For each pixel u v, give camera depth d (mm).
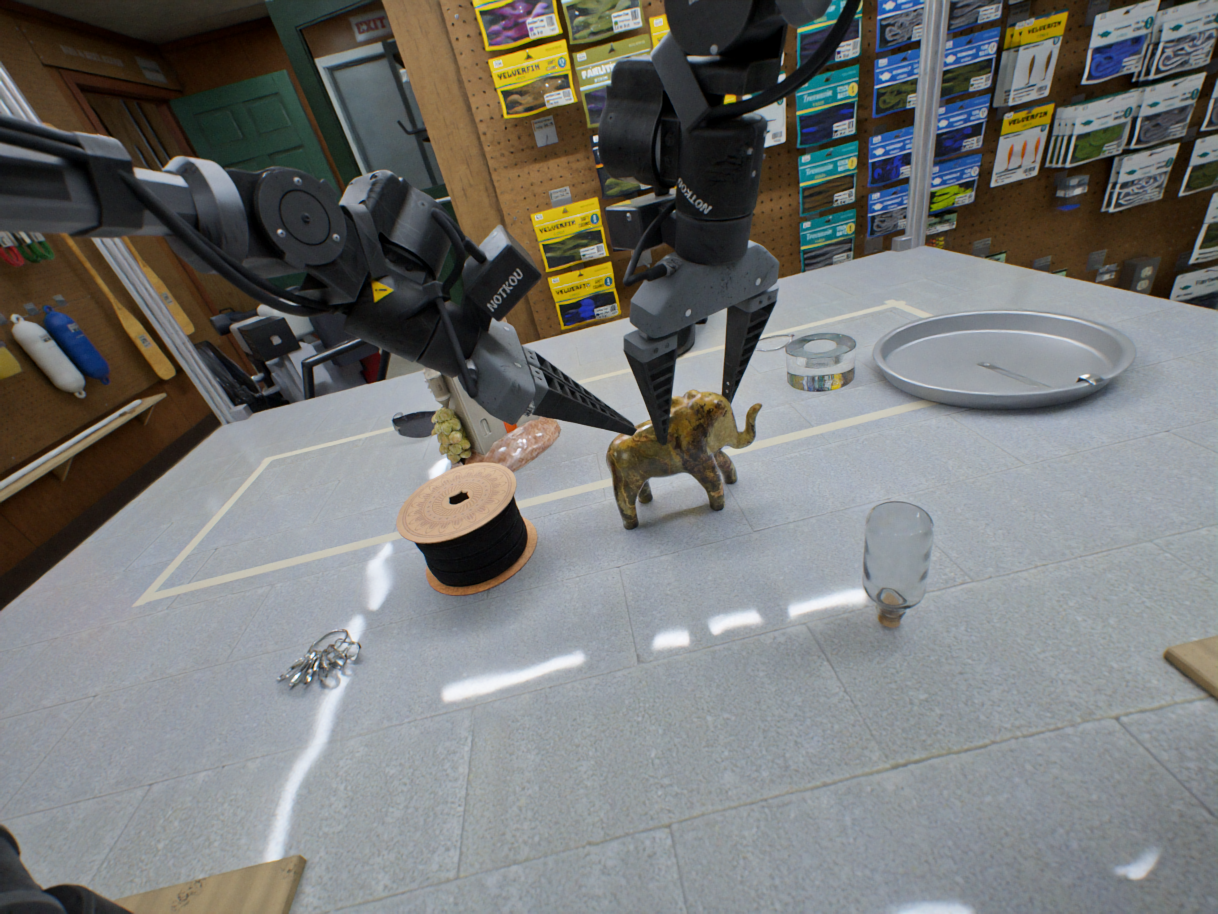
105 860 364
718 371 820
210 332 3711
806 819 292
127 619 605
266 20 3972
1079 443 500
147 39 3828
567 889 289
